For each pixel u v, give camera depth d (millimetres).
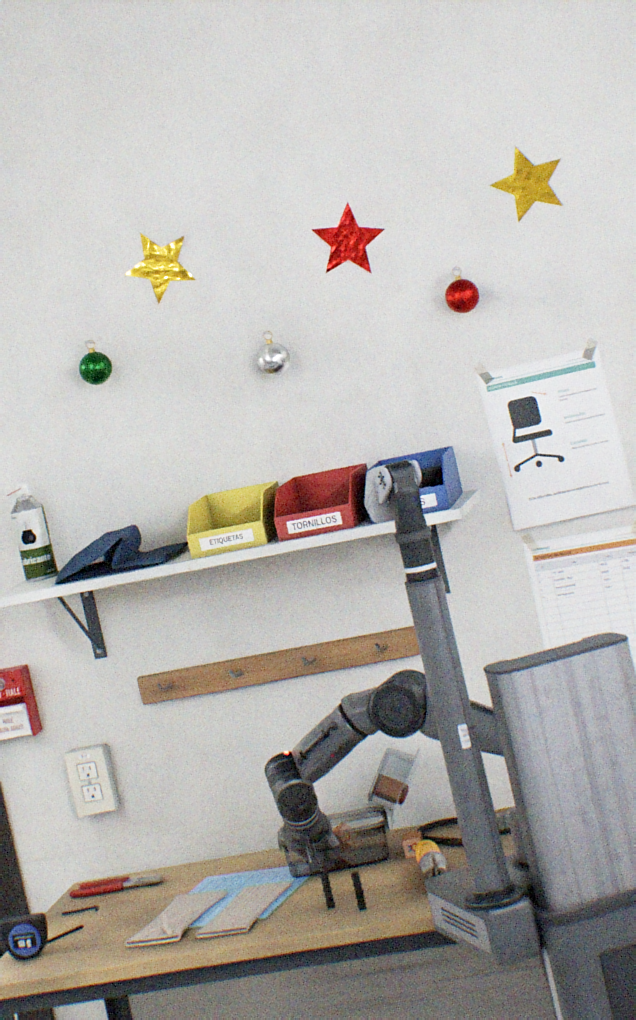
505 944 3858
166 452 5031
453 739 3867
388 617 4971
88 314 5037
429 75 4855
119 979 4493
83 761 5083
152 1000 5144
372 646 4966
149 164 4983
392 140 4881
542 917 3853
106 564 4990
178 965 4468
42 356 5065
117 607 5082
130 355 5027
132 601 5074
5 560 5121
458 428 4907
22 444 5090
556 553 4891
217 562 4802
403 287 4903
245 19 4917
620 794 3874
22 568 5115
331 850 4473
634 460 4844
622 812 3874
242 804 5067
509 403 4882
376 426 4940
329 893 4540
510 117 4831
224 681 5034
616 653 3875
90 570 4959
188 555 4890
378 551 4962
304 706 5022
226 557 4797
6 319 5073
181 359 5007
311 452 4971
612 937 3853
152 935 4582
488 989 5000
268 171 4936
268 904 4629
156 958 4480
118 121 4988
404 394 4923
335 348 4942
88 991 4543
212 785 5076
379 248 4906
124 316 5022
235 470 5006
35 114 5021
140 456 5043
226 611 5037
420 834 4780
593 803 3863
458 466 4914
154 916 4751
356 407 4944
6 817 5159
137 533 4964
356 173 4901
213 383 4998
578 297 4837
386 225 4899
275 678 5012
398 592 4962
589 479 4863
